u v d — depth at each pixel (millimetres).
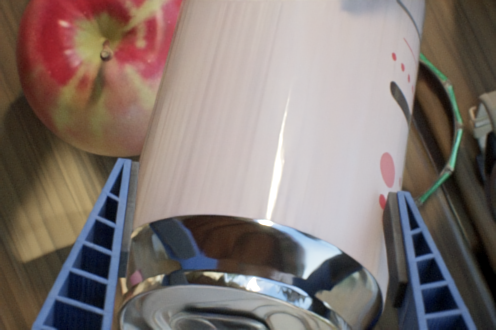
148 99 464
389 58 337
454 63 529
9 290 536
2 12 539
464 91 528
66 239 535
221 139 312
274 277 298
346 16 332
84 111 468
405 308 291
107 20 473
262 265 298
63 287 273
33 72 473
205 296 311
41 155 537
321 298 302
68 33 469
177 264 303
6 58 539
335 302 304
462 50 529
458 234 527
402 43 344
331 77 322
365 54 331
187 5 352
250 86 319
